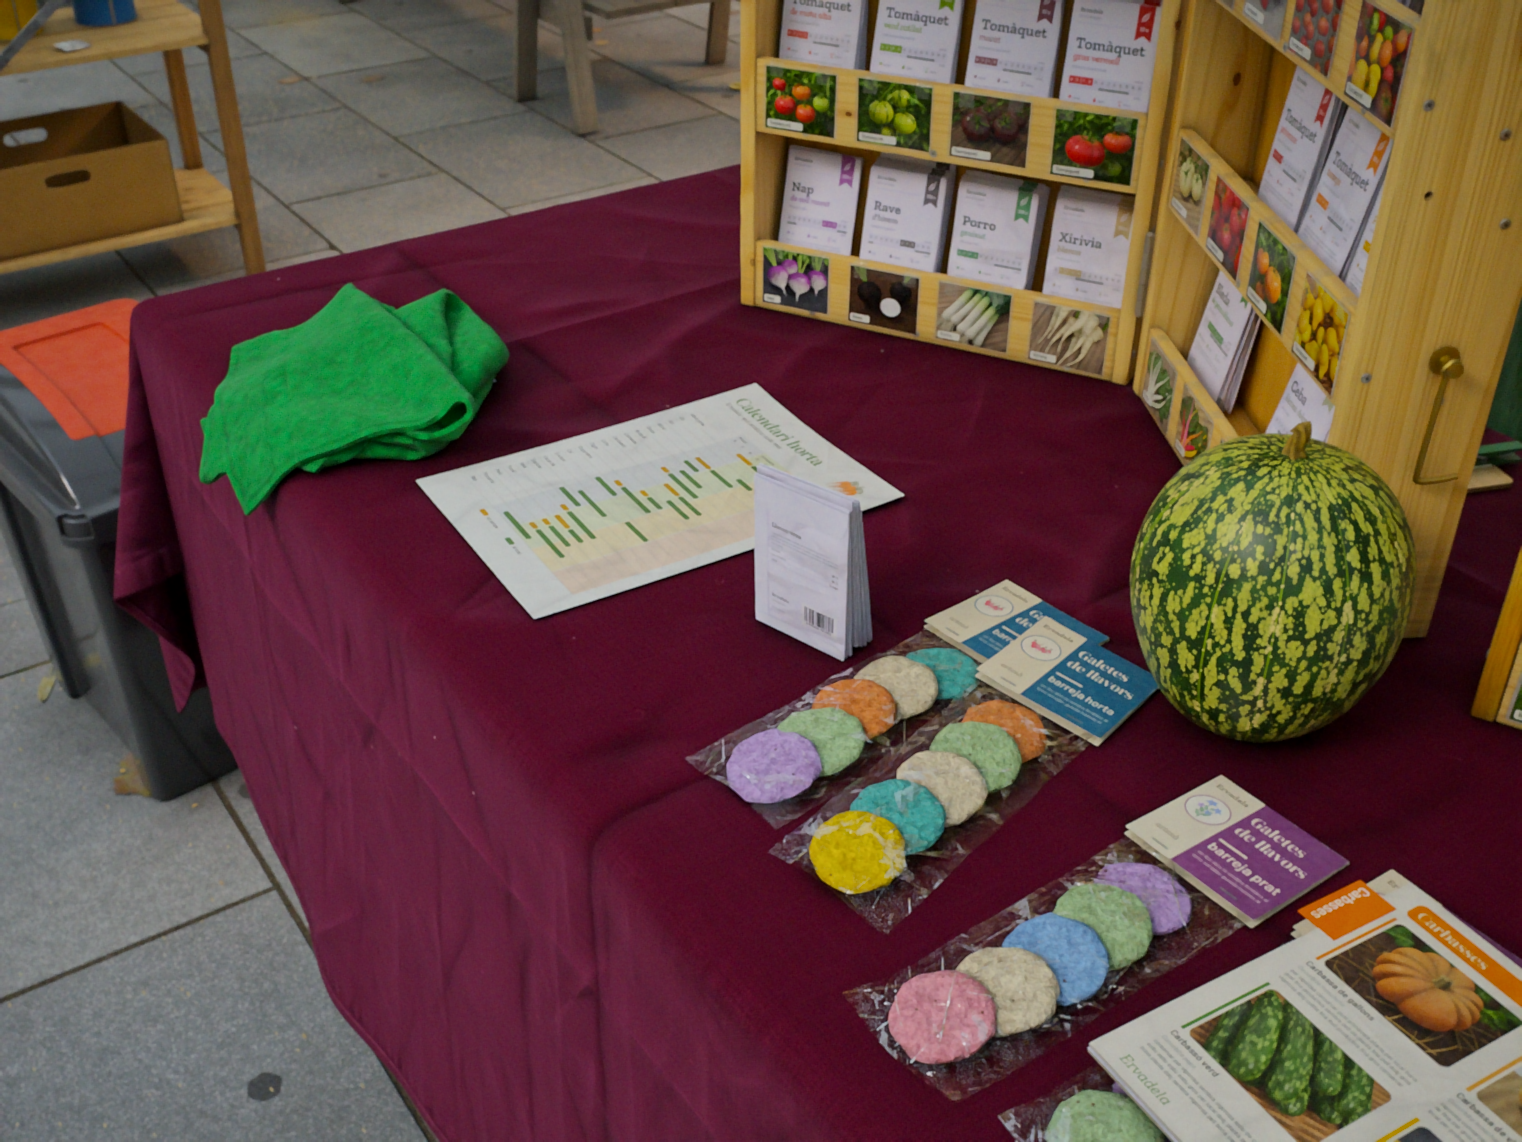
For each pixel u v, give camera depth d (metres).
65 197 3.117
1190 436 1.222
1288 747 0.965
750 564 1.129
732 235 1.634
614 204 1.705
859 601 1.019
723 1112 0.857
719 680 1.018
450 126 4.212
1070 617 1.072
